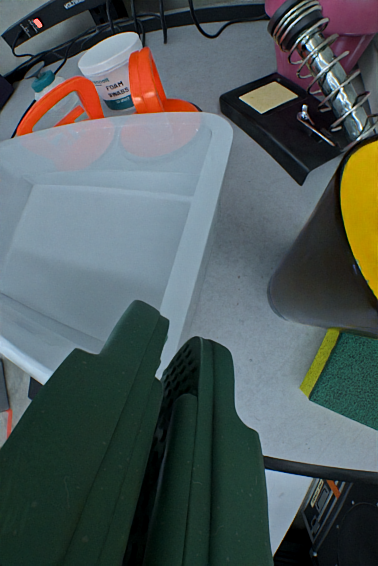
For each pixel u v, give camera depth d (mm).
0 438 1141
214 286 194
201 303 194
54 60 403
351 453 134
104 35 336
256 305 182
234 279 191
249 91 199
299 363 164
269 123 182
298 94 185
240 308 185
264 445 157
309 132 170
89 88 192
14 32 299
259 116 186
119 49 185
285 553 510
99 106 219
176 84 259
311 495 657
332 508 502
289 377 164
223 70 245
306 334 167
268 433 158
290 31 99
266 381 168
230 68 243
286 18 93
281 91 189
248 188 203
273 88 192
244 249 193
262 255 188
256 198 199
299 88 182
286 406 160
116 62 190
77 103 313
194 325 192
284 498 226
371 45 143
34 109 178
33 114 177
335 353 132
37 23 283
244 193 203
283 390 163
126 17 295
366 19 93
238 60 244
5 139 367
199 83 249
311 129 168
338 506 474
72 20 378
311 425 150
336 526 432
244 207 200
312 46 101
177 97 252
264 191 198
